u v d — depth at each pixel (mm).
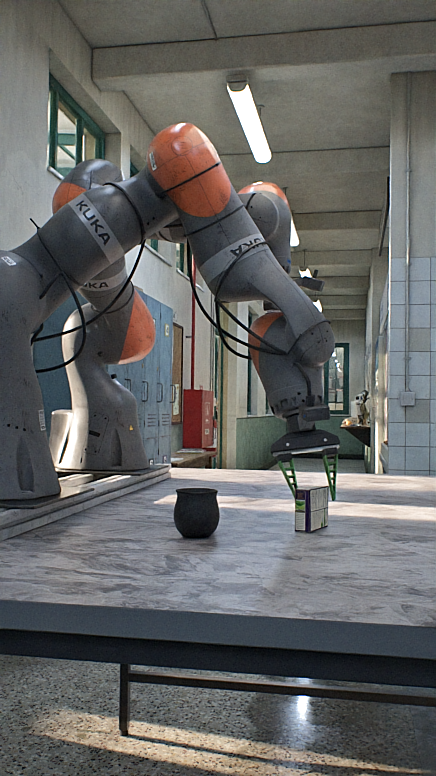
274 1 3901
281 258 1504
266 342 1302
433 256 4627
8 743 2425
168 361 4737
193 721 2615
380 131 5693
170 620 746
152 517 1378
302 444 1299
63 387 3618
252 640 731
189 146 1269
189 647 752
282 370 1302
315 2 3905
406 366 4616
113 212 1306
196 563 974
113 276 1745
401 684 714
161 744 2433
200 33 4245
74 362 1889
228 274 1312
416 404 4611
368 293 12459
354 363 16861
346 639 715
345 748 2423
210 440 7225
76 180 1574
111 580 871
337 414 17001
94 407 1865
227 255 1308
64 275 1327
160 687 2929
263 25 4146
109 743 2435
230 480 2113
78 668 3129
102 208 1302
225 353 10004
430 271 4622
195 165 1270
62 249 1323
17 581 860
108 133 5014
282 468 1287
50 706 2729
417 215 4654
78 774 2227
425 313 4619
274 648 728
